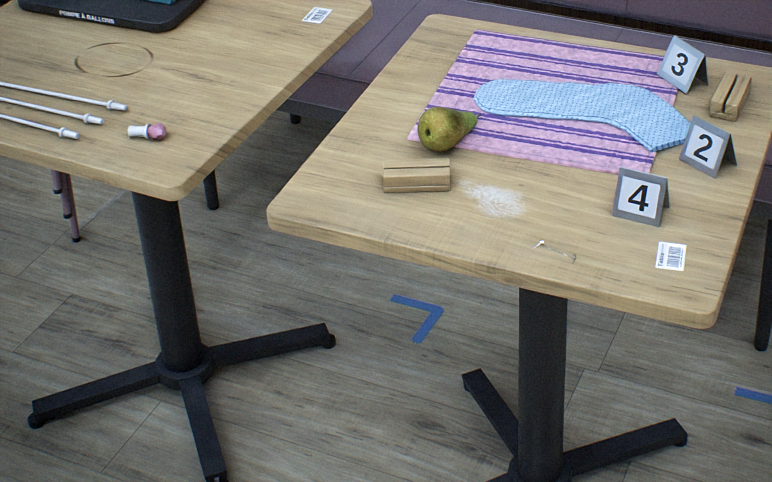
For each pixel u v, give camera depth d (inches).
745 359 97.35
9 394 96.11
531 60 78.67
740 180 67.60
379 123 73.26
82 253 110.49
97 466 89.83
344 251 109.83
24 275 108.13
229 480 88.45
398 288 105.47
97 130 73.37
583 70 77.48
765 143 70.53
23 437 92.35
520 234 64.11
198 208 115.68
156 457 90.41
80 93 76.95
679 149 70.24
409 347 99.40
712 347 98.56
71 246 111.37
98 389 93.68
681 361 97.33
